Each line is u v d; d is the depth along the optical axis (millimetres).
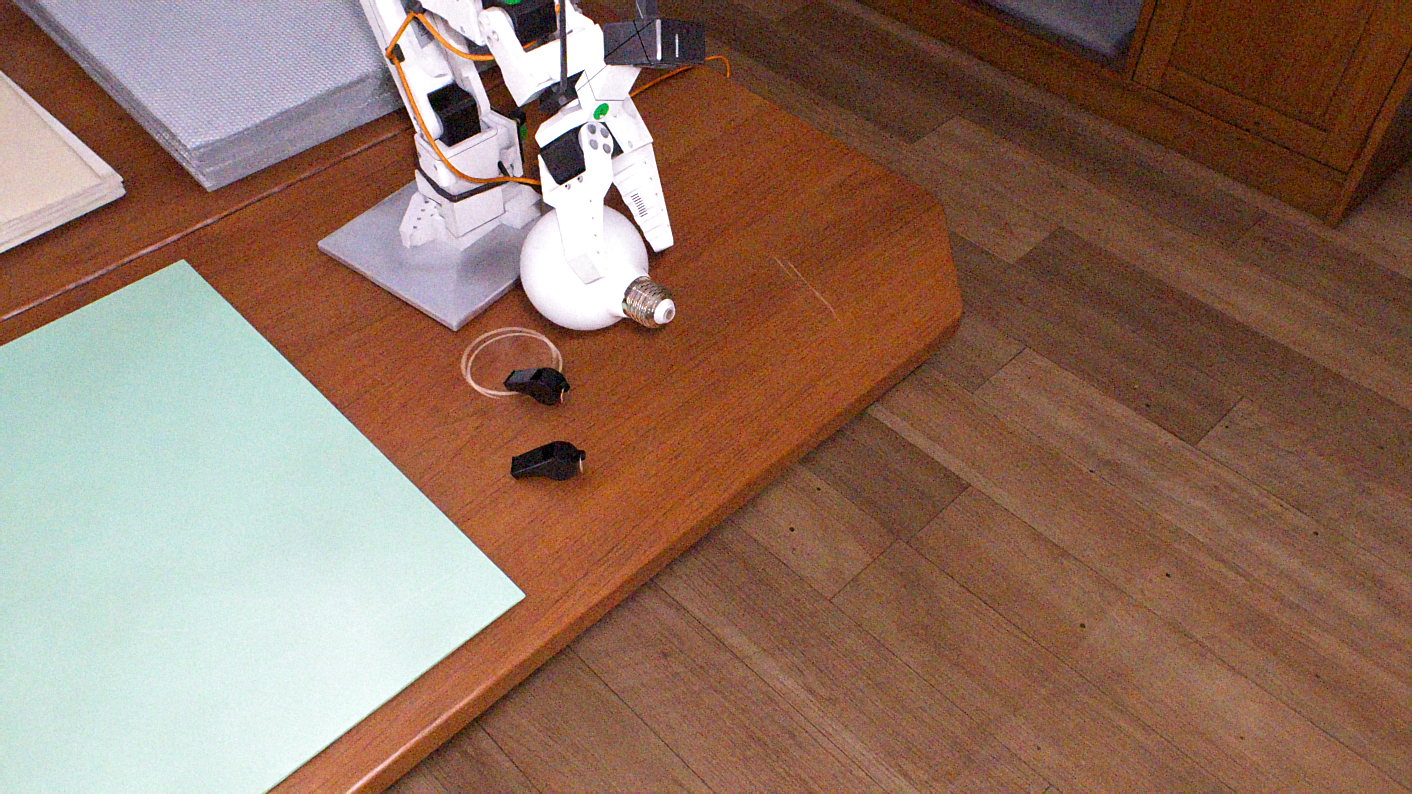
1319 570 1623
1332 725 1467
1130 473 1739
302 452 792
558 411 821
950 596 1594
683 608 1583
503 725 1467
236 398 826
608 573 729
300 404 822
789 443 801
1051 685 1503
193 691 671
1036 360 1900
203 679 677
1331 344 1922
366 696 668
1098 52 2330
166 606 710
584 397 830
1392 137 2035
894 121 2361
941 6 2515
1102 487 1721
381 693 670
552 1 682
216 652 688
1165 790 1409
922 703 1485
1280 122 2089
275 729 655
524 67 669
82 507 761
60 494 769
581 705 1485
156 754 646
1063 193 2199
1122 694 1494
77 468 784
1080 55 2323
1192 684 1504
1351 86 1975
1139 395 1846
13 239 936
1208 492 1715
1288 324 1955
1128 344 1924
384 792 1409
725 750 1444
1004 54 2459
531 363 853
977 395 1848
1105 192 2200
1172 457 1760
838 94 2428
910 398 1844
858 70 2490
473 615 704
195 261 930
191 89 1010
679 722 1469
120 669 681
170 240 950
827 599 1592
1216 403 1834
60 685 675
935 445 1777
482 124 859
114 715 662
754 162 1019
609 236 690
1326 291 2010
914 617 1571
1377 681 1508
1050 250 2086
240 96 1003
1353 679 1510
